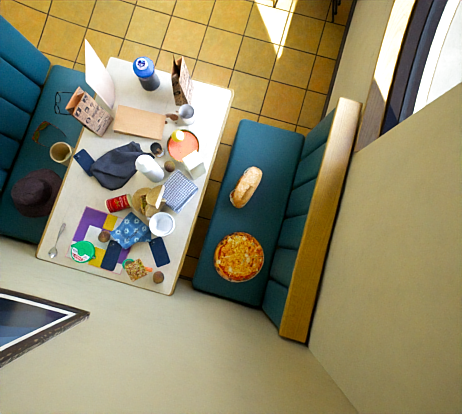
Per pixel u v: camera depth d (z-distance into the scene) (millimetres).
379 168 1106
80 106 1354
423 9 1435
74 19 2501
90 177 1568
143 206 1481
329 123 1500
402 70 1398
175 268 1511
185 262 2252
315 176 1498
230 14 2522
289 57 2477
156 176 1470
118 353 747
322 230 1363
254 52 2480
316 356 1189
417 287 720
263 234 1826
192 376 737
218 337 1086
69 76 1948
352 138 1422
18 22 2487
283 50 2485
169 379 692
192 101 1629
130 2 2526
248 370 872
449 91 831
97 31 2492
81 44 2476
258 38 2497
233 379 786
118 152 1549
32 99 1880
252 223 1835
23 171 1864
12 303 847
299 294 1325
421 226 769
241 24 2511
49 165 1871
